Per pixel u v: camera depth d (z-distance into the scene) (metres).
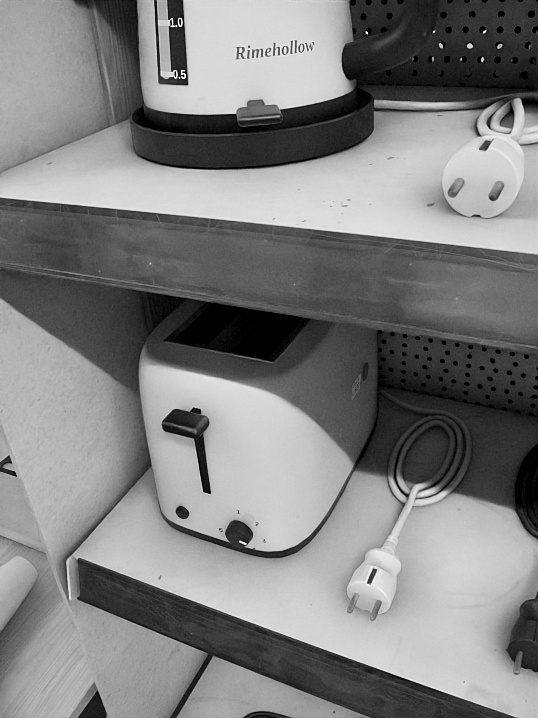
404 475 0.682
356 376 0.634
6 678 0.833
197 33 0.405
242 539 0.573
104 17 0.540
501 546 0.595
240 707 0.897
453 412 0.764
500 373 0.743
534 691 0.478
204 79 0.416
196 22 0.402
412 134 0.474
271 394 0.513
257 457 0.536
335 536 0.620
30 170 0.469
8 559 1.004
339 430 0.612
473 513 0.631
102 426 0.648
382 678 0.502
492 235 0.312
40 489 0.582
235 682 0.930
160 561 0.610
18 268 0.421
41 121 0.509
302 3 0.403
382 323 0.325
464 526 0.618
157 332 0.584
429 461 0.697
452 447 0.703
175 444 0.568
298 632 0.536
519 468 0.678
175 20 0.407
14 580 0.896
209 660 0.966
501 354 0.731
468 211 0.332
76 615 0.662
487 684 0.486
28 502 0.575
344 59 0.436
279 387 0.514
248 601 0.566
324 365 0.555
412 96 0.583
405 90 0.607
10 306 0.514
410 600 0.554
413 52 0.420
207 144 0.424
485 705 0.472
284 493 0.558
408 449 0.711
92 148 0.508
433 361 0.774
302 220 0.345
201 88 0.419
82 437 0.623
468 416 0.756
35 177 0.452
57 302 0.561
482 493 0.652
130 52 0.577
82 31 0.529
